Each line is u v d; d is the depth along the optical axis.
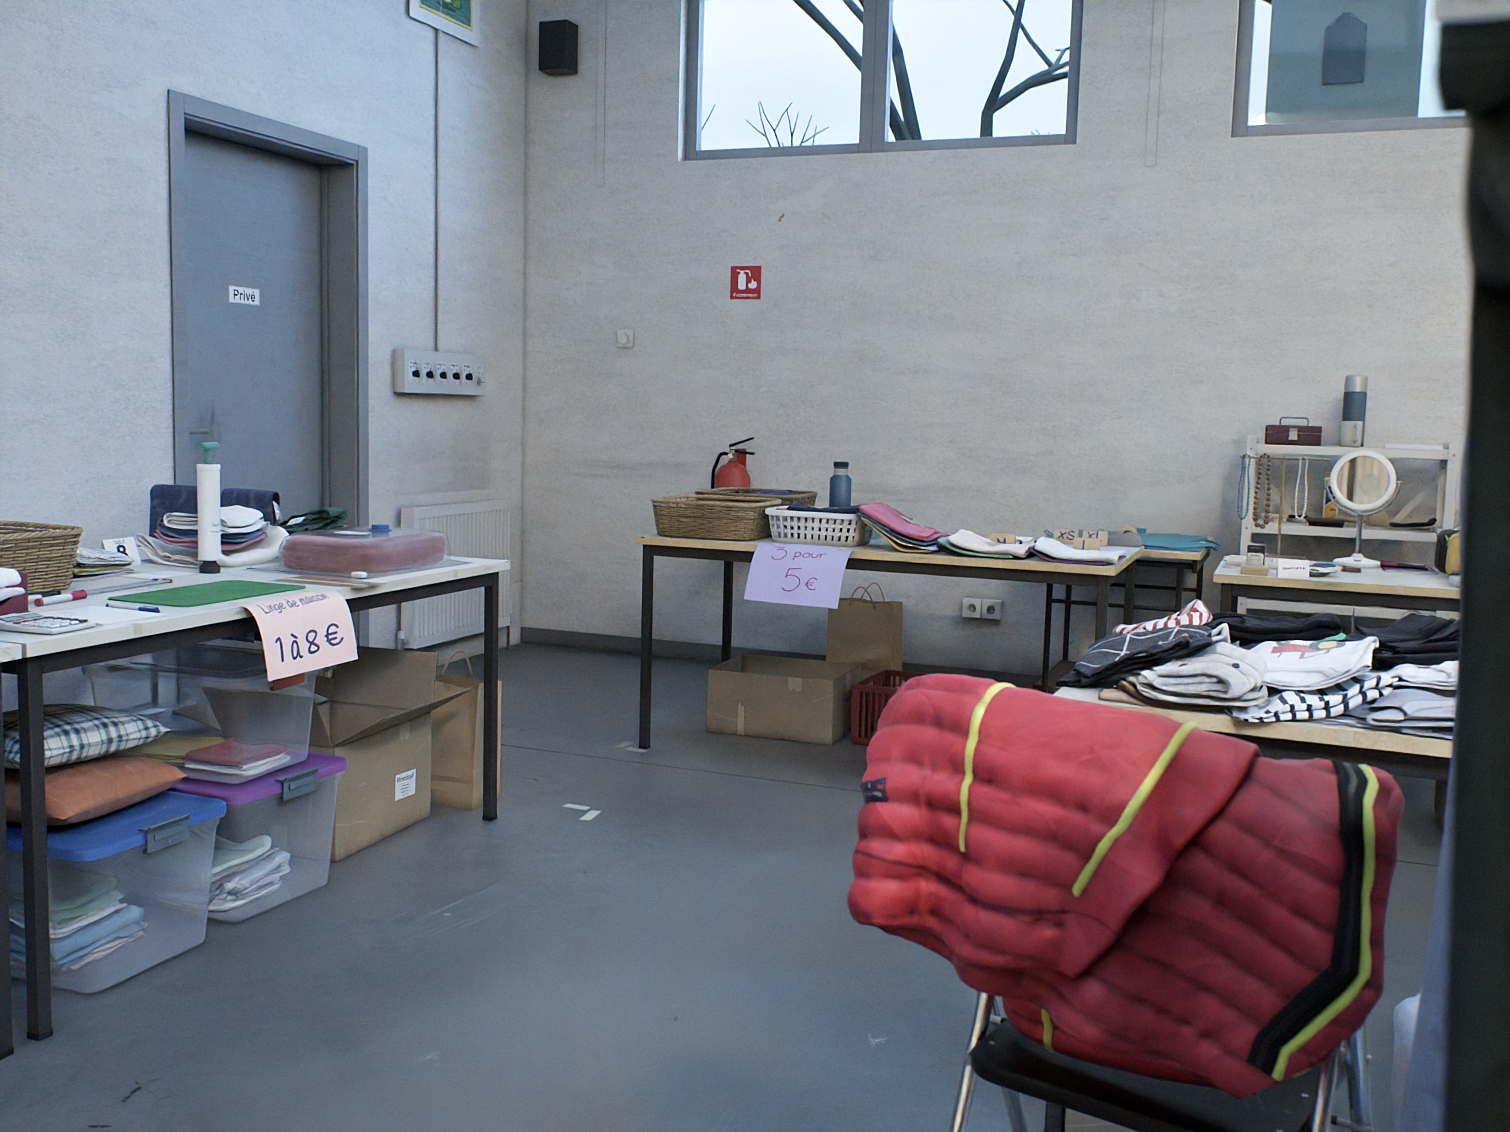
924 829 1.456
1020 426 5.937
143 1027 2.616
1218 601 5.706
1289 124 5.515
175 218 4.651
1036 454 5.923
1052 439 5.893
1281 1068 1.279
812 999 2.821
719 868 3.609
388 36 5.655
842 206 6.137
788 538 4.647
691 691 5.848
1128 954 1.338
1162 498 5.751
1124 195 5.700
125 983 2.809
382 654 4.043
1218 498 5.671
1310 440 5.261
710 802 4.210
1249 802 1.291
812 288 6.220
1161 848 1.300
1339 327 5.450
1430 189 5.293
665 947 3.072
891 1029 2.694
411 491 5.999
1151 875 1.284
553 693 5.732
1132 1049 1.341
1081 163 5.750
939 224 5.987
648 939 3.115
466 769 4.059
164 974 2.857
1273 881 1.268
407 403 5.932
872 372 6.154
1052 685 5.248
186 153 4.896
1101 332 5.781
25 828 2.513
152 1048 2.533
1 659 2.396
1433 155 5.279
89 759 2.880
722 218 6.347
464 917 3.218
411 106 5.826
